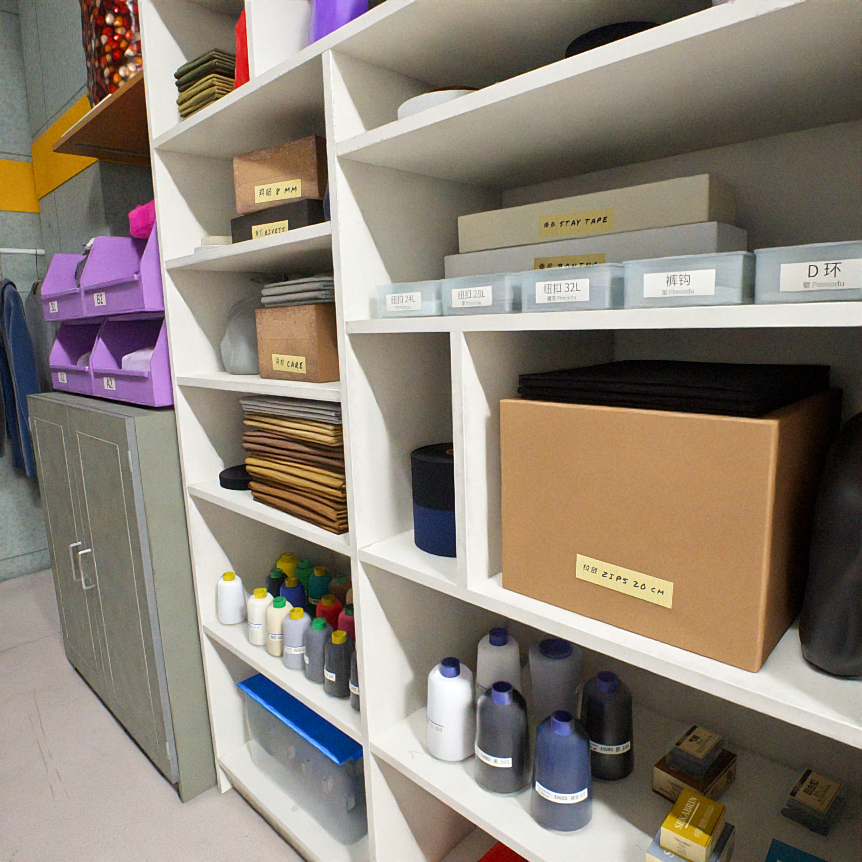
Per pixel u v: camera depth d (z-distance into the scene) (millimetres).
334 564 1630
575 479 665
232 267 1267
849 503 511
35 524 2846
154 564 1326
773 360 818
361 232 868
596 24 755
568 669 916
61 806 1416
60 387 1825
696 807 723
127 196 2024
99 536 1509
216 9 1264
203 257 1126
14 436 2581
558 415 669
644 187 728
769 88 609
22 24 2341
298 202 990
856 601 518
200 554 1362
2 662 2065
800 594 659
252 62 928
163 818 1379
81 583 1579
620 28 624
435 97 739
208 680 1403
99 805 1419
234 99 976
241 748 1469
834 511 522
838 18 459
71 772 1531
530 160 877
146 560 1314
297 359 1038
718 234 679
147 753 1506
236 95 970
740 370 679
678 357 909
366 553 904
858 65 551
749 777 859
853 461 521
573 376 674
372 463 923
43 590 2654
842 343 759
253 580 1467
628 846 754
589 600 675
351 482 902
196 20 1241
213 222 1313
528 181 1013
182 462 1320
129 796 1448
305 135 1170
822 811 749
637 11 723
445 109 681
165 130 1220
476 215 899
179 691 1393
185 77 1175
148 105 1198
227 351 1257
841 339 759
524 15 728
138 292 1297
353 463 896
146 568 1316
